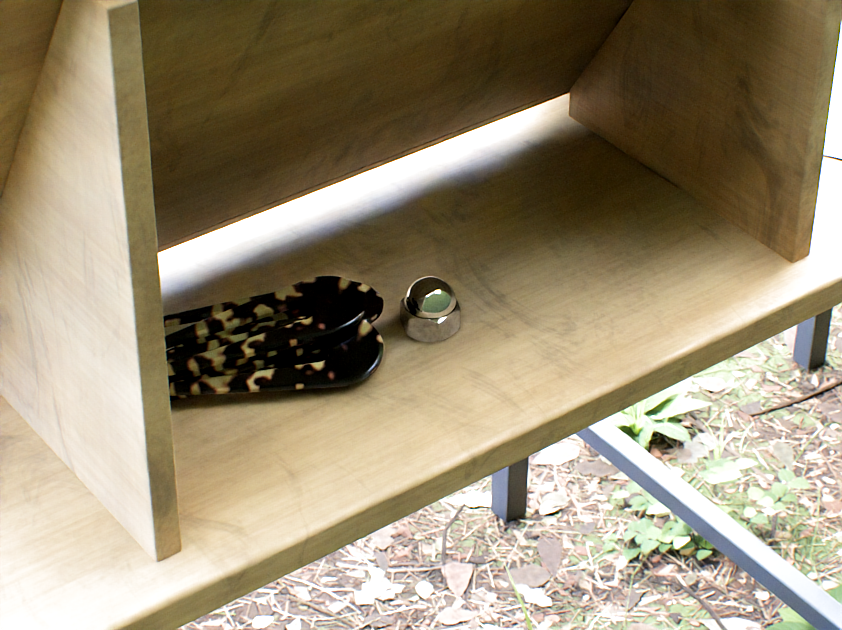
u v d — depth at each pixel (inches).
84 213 29.68
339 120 37.19
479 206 40.17
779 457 81.07
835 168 41.35
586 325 37.19
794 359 85.92
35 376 33.73
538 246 39.12
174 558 32.35
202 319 36.31
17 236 32.17
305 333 35.44
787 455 81.19
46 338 32.70
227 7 30.72
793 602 65.26
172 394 35.00
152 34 30.17
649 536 76.75
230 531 32.84
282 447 34.47
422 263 38.65
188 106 33.11
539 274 38.41
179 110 33.06
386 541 77.09
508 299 37.79
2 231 32.63
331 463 34.16
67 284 31.17
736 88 38.27
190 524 32.96
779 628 73.05
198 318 36.28
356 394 35.58
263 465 34.10
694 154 39.93
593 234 39.45
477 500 78.98
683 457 80.99
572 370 36.16
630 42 40.32
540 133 42.29
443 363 36.28
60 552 32.43
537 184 40.80
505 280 38.25
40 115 29.74
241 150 35.95
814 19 35.99
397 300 37.73
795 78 36.90
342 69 35.18
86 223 29.75
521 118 42.74
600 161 41.48
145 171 28.39
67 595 31.68
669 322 37.28
